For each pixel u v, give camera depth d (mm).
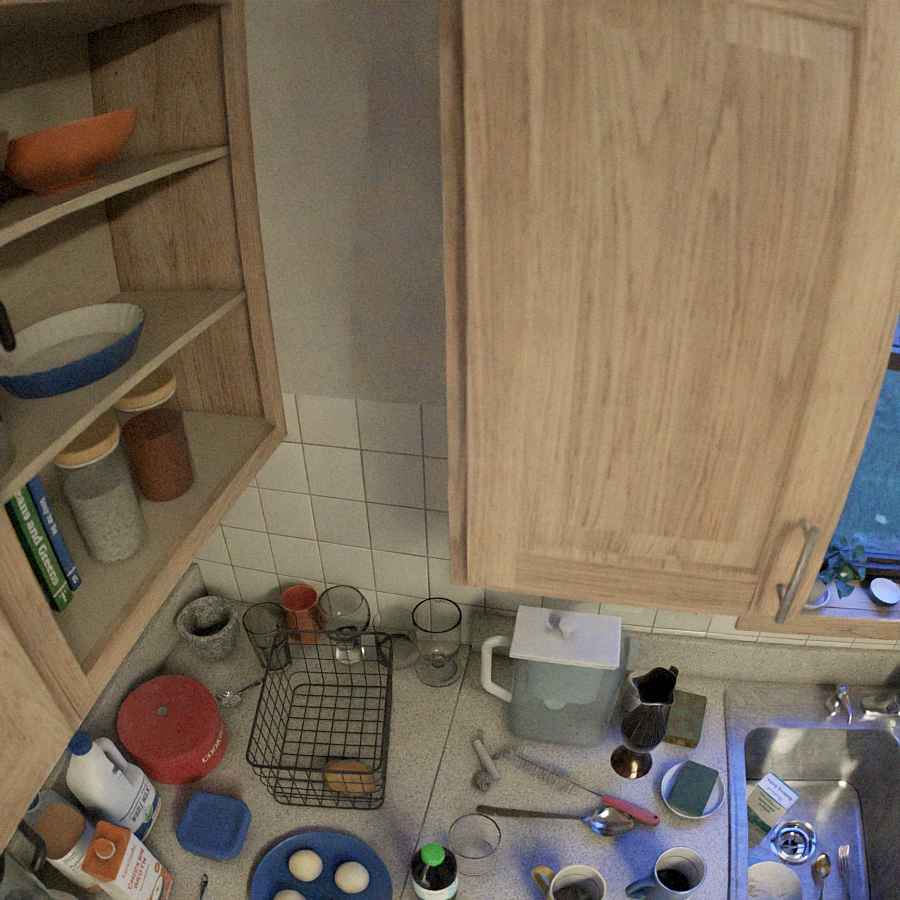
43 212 544
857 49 390
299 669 1289
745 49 421
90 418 678
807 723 1107
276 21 759
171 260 995
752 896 979
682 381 604
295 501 1238
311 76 801
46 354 814
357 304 989
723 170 487
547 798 1038
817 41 400
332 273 969
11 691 509
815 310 536
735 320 558
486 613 1280
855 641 1129
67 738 589
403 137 831
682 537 700
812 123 440
